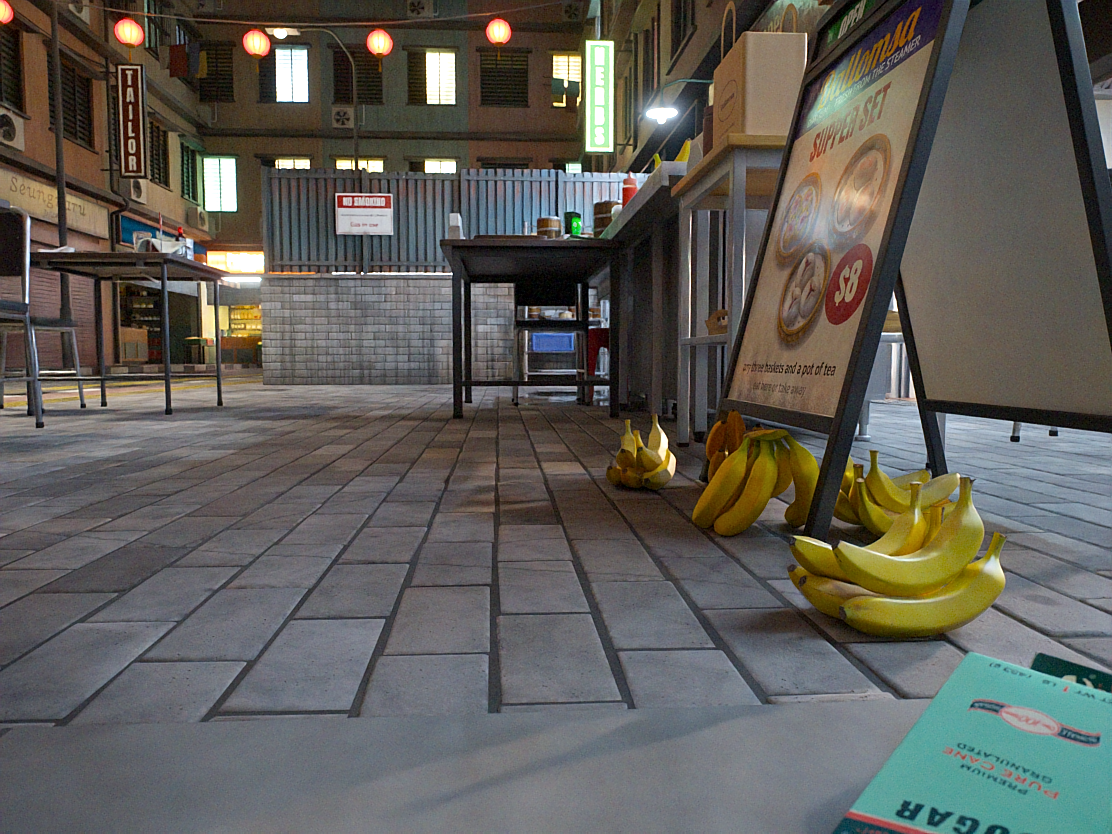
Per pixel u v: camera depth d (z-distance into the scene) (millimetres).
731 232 1691
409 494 1449
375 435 2596
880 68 1178
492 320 7535
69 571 936
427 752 499
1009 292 1241
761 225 2273
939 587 727
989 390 1357
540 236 3217
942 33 986
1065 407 1181
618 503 1364
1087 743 343
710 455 1466
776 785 459
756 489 1050
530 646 687
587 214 7631
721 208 2164
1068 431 2658
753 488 1053
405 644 694
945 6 995
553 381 3294
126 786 459
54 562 970
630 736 520
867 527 1071
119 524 1197
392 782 463
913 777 354
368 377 7498
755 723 537
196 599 822
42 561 975
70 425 2988
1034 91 1082
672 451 2122
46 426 2941
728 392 1542
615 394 3308
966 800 334
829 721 540
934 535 775
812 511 1028
